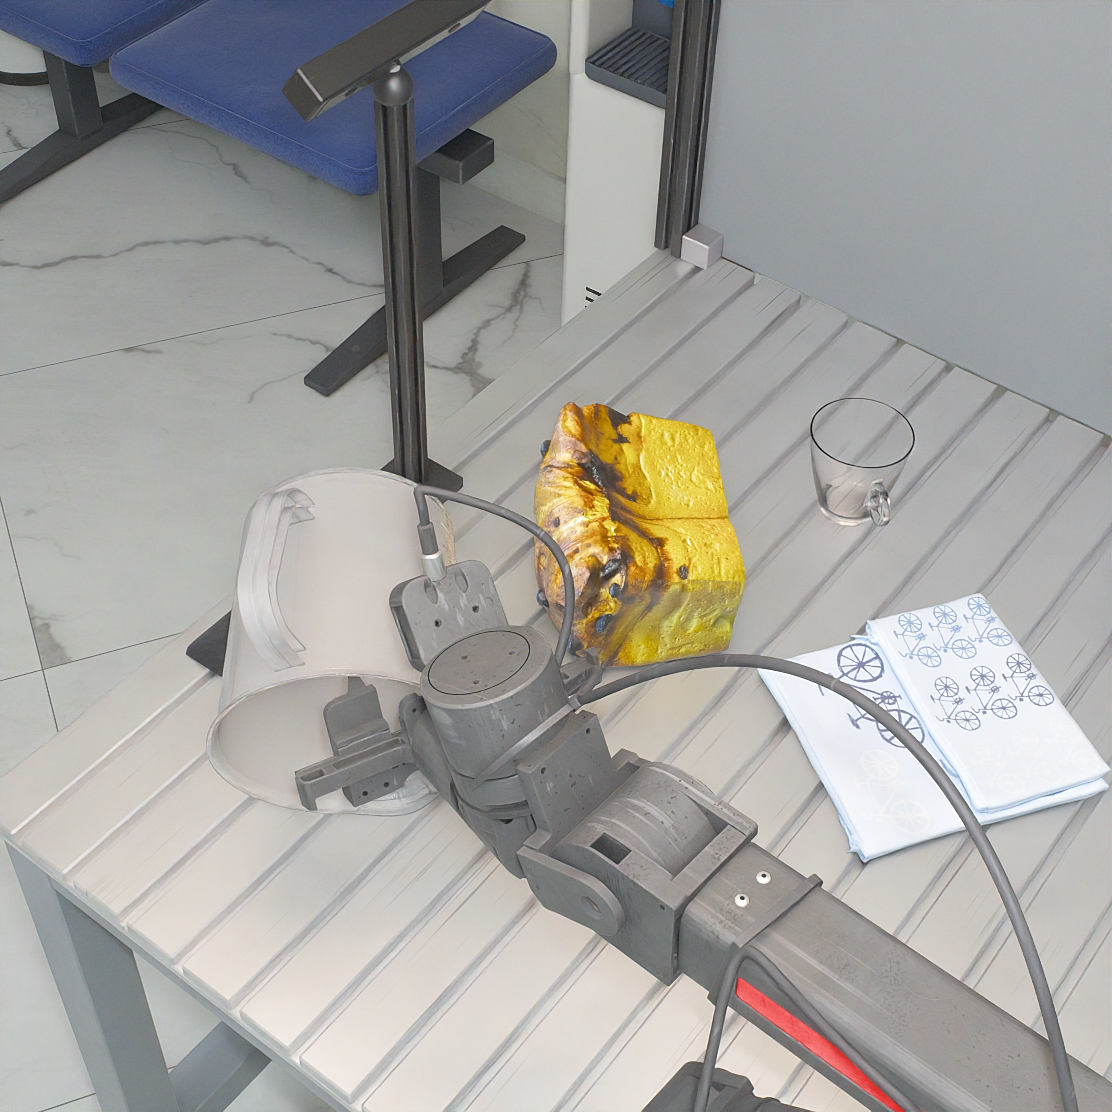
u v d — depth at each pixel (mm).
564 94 2753
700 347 1540
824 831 1182
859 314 1569
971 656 1278
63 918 1242
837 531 1384
